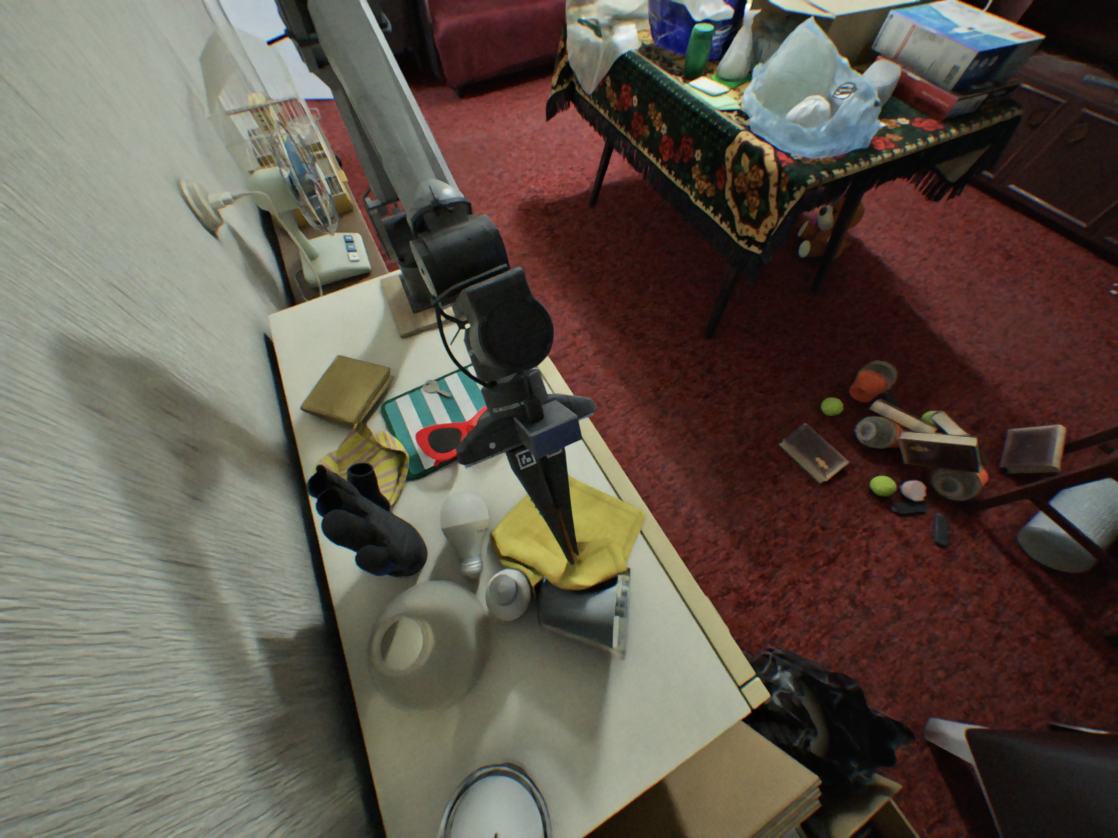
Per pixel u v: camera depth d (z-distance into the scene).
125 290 0.406
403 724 0.425
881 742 0.741
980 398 1.523
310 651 0.435
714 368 1.612
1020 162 1.965
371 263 0.996
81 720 0.214
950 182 1.325
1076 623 1.149
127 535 0.288
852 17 1.145
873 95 0.941
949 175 1.313
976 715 1.049
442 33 2.363
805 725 0.742
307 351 0.677
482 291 0.291
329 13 0.331
